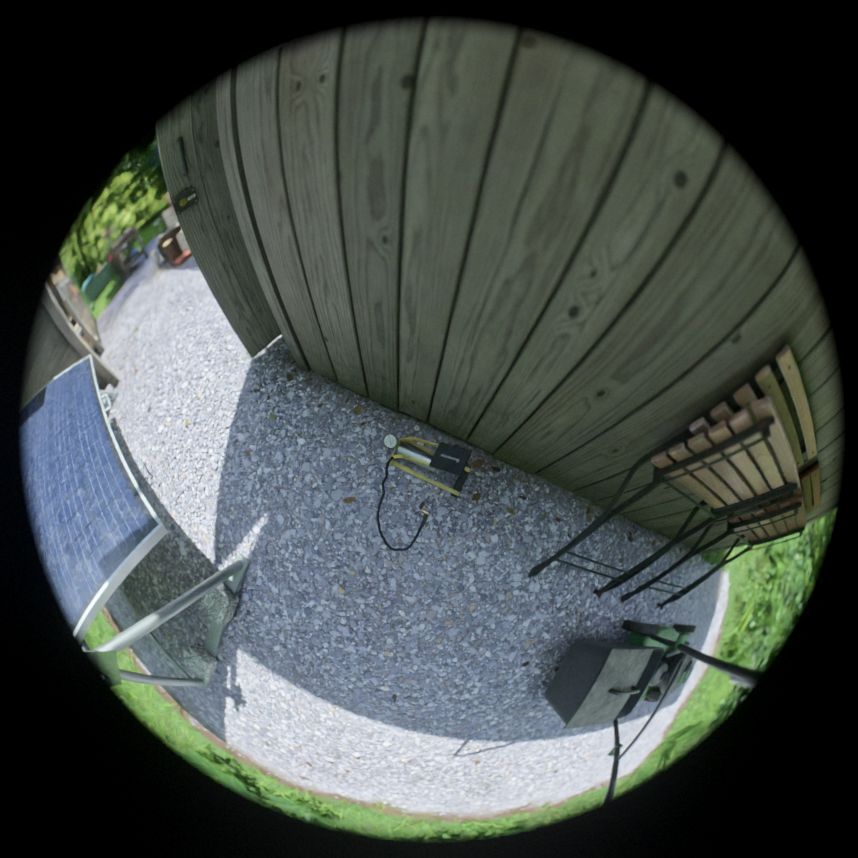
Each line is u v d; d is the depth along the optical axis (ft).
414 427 3.400
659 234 0.597
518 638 2.436
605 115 0.246
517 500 3.162
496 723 1.839
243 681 1.658
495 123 0.522
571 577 2.807
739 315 0.539
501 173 0.741
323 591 2.508
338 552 2.729
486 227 1.035
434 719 1.868
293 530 2.703
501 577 2.764
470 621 2.544
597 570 2.883
